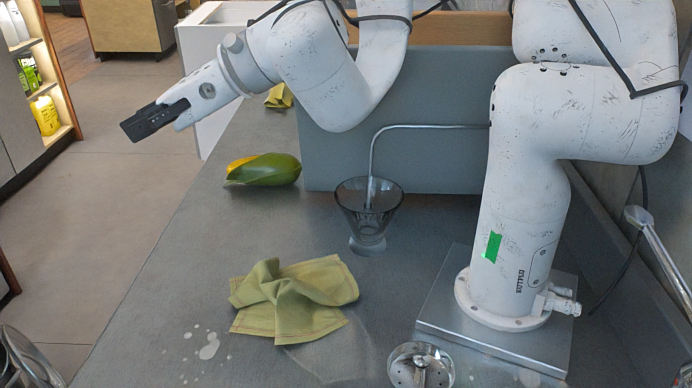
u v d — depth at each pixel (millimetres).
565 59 514
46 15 6278
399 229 797
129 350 587
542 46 510
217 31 2285
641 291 560
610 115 444
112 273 2012
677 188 544
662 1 475
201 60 2358
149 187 2598
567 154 481
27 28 2699
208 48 2327
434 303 632
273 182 889
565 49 505
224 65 563
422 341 568
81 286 1946
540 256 547
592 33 466
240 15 2778
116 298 1888
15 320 1791
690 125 521
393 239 774
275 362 572
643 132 441
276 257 702
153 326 620
